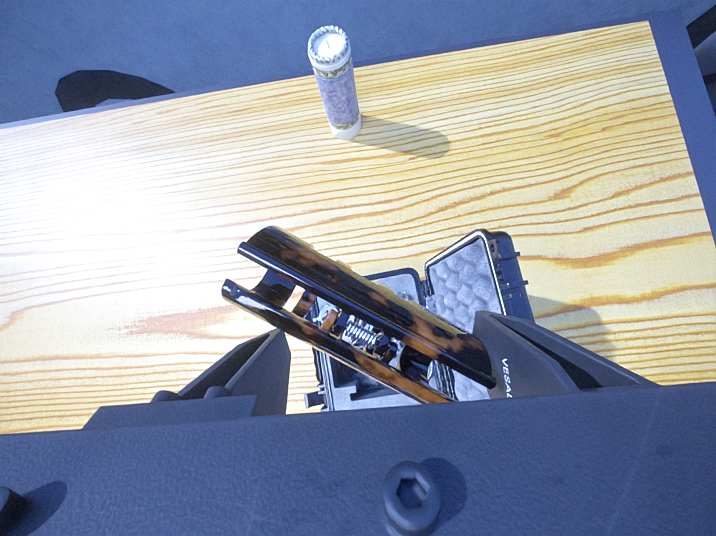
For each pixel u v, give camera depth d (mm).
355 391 415
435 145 529
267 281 115
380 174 532
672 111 490
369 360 75
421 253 502
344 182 538
